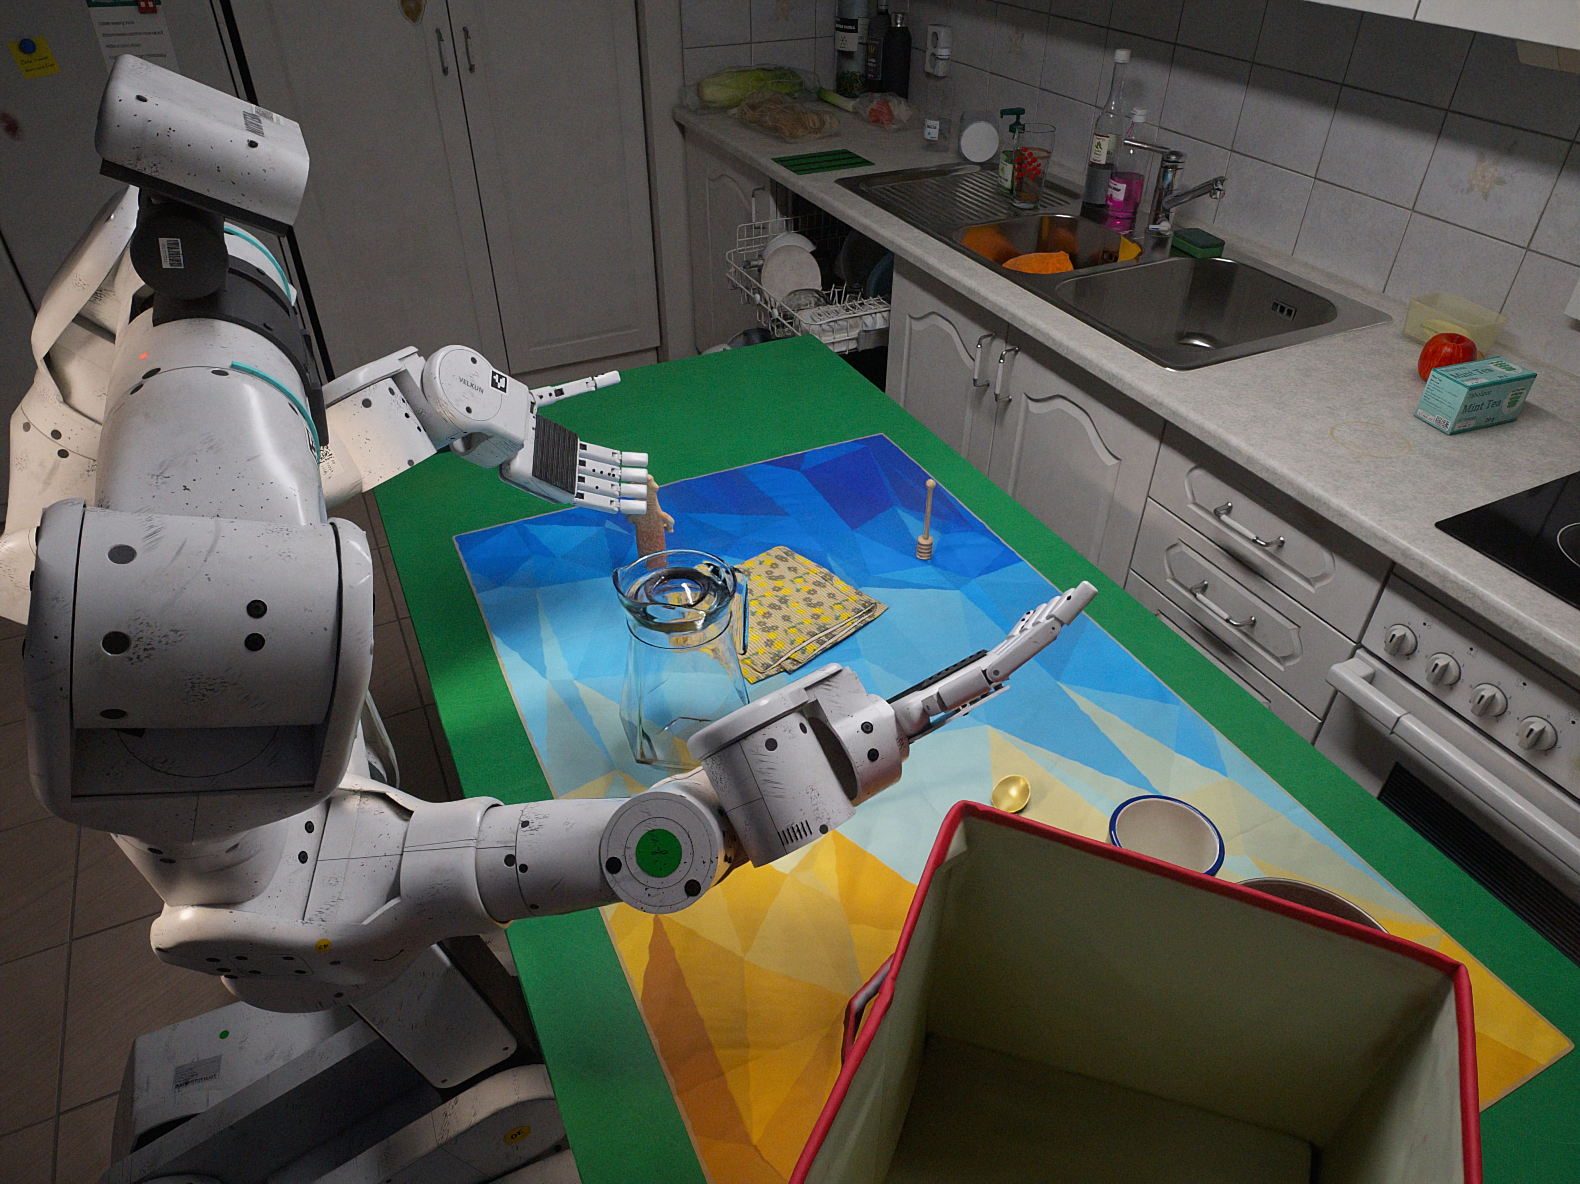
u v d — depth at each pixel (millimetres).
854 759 660
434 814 683
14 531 817
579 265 3119
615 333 3298
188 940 614
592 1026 799
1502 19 1213
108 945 1775
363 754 751
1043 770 1013
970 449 2036
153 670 442
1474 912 882
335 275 2834
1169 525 1582
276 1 2432
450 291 2992
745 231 2507
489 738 1047
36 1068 1598
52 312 741
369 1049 1155
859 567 1283
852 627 1177
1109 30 2199
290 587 469
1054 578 1267
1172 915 594
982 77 2622
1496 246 1600
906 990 580
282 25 2464
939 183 2354
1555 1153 721
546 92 2809
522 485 1073
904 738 687
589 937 863
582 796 985
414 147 2740
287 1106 1150
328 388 872
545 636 1175
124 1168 1128
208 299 581
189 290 558
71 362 776
